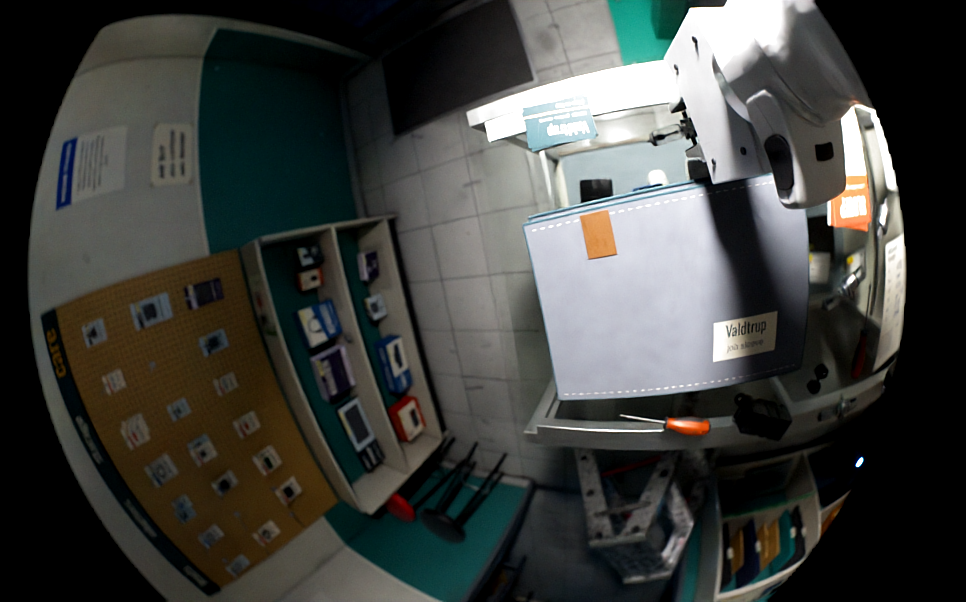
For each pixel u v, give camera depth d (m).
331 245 1.347
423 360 1.851
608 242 0.308
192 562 0.478
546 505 1.713
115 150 0.540
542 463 1.637
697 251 0.260
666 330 0.294
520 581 2.209
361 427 1.538
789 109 0.069
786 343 0.210
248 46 0.964
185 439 0.751
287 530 1.020
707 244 0.252
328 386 1.380
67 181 0.311
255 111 1.172
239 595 0.583
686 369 0.288
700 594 0.455
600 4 0.893
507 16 1.107
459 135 1.408
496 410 1.707
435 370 1.870
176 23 0.508
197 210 0.951
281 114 1.314
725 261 0.244
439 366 1.843
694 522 0.696
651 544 0.581
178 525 0.537
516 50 1.146
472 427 1.843
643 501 0.710
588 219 0.314
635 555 0.617
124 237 0.637
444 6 1.196
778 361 0.218
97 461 0.290
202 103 0.902
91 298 0.473
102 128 0.443
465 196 1.476
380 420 1.519
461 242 1.551
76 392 0.310
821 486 0.377
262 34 0.932
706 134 0.183
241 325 1.103
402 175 1.636
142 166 0.685
